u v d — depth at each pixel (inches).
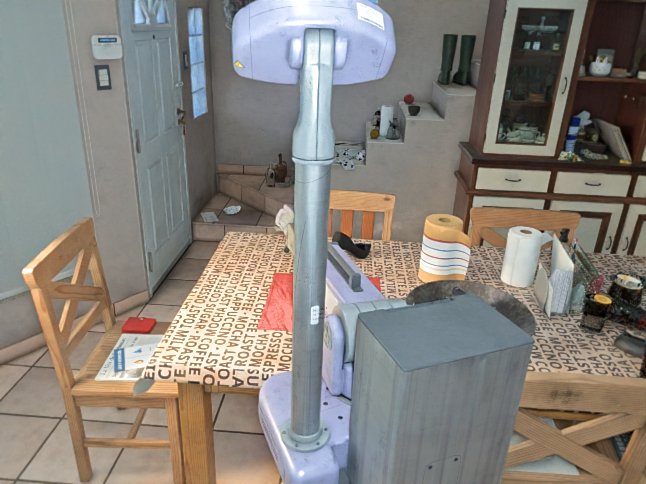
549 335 65.02
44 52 93.09
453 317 31.89
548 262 84.87
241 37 25.81
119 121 109.61
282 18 24.95
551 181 131.12
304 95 26.88
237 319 66.00
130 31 109.65
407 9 161.54
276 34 25.37
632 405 48.15
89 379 74.00
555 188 130.94
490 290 71.35
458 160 148.53
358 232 159.44
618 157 134.22
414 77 169.29
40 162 97.84
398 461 29.69
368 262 82.61
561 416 59.59
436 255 74.48
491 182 131.48
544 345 62.96
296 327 32.85
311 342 32.94
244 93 175.18
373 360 30.50
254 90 174.56
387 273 79.28
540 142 130.89
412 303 67.86
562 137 127.87
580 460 52.41
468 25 162.10
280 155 174.63
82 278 77.66
